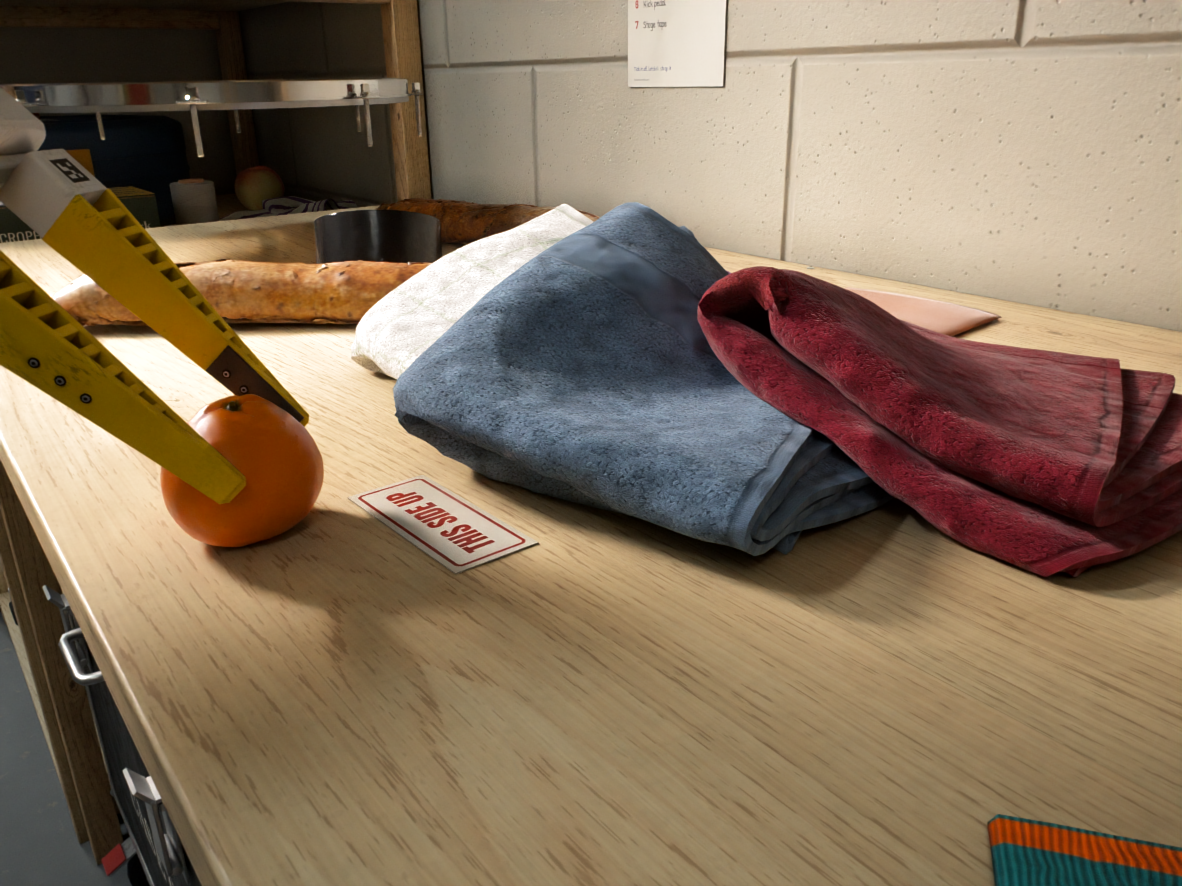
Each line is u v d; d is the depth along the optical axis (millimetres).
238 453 332
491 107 1204
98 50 1762
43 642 1164
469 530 360
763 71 844
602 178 1059
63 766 1282
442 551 345
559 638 291
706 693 264
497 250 553
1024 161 675
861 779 231
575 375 401
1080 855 203
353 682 272
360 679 273
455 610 308
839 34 773
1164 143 601
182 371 569
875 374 359
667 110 952
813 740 245
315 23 1563
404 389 388
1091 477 315
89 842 1332
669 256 454
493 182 1241
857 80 769
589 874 205
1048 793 226
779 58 826
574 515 373
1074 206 655
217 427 336
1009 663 275
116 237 361
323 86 780
